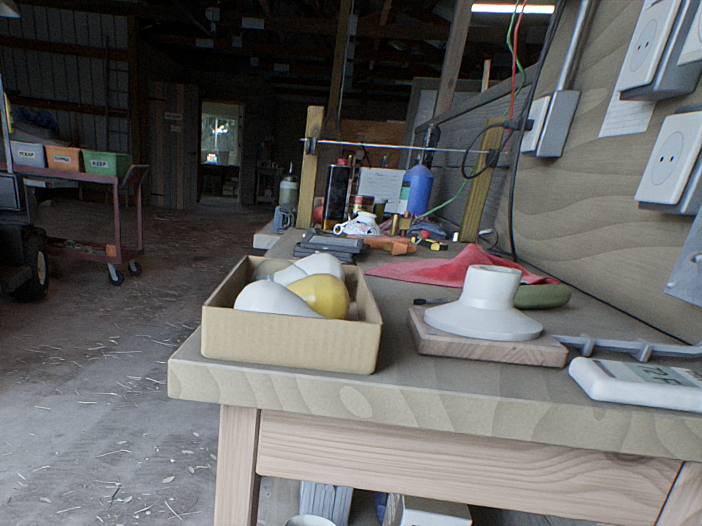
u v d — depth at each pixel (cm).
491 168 141.8
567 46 118.9
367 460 54.5
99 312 404.3
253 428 54.6
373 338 47.3
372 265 105.2
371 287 85.7
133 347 340.2
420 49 1368.0
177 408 263.9
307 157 145.6
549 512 54.3
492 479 53.6
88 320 383.6
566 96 107.9
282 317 47.2
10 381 276.6
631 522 53.7
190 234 833.6
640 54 76.1
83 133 1095.2
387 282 90.4
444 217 231.3
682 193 63.6
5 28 1044.3
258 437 56.1
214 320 47.9
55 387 274.6
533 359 54.0
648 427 45.8
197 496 196.7
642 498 52.6
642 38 76.4
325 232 147.6
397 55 1172.8
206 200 1449.4
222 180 1708.4
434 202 260.6
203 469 214.1
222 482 57.6
